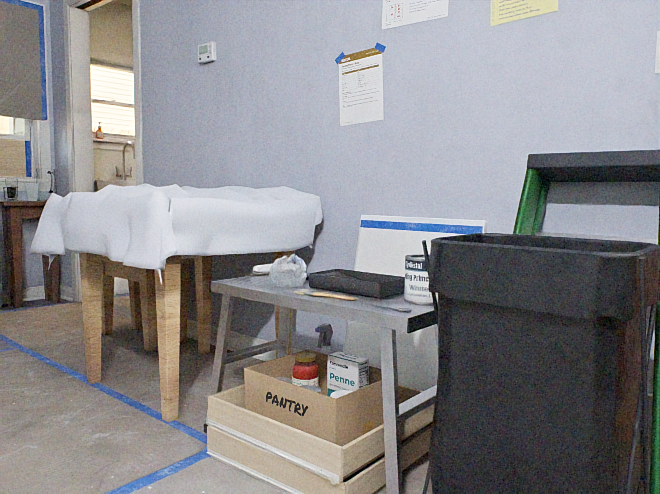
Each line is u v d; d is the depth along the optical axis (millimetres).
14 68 3724
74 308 3670
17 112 3757
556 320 1032
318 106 2299
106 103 4970
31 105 3822
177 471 1561
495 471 1134
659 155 1370
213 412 1644
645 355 1011
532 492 1086
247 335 2696
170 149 3024
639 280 957
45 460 1616
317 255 2357
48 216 2157
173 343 1875
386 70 2067
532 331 1064
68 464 1594
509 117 1770
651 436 1279
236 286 1697
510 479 1114
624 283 950
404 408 1378
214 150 2772
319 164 2316
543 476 1070
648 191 1526
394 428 1329
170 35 2956
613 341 990
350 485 1349
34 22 3800
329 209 2296
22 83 3768
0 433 1789
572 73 1636
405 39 2004
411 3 1977
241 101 2614
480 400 1148
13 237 3610
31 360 2551
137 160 3224
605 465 1011
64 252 2158
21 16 3734
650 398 1290
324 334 2184
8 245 3674
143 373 2391
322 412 1457
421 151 1990
